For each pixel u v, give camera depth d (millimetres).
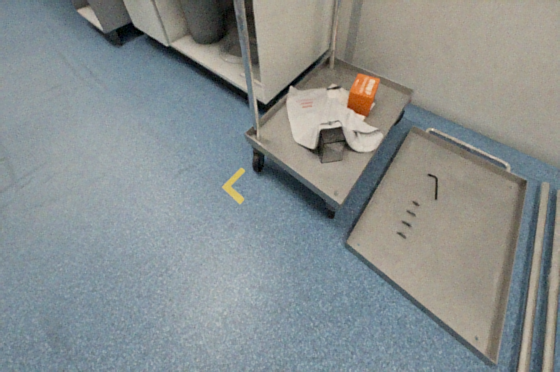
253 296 648
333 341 581
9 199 882
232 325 611
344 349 571
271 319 615
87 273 708
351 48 1132
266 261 701
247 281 672
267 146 794
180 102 1172
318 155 759
